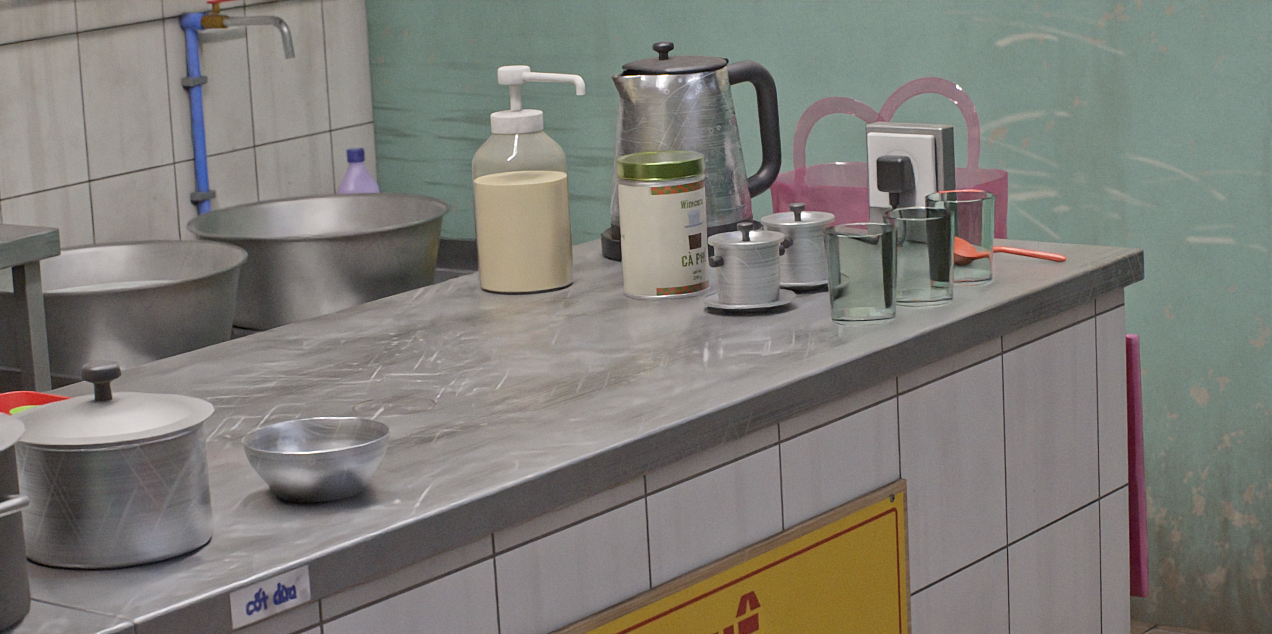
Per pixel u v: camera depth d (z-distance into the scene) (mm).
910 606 2786
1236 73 4357
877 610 2736
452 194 5325
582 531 2372
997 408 2912
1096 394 3083
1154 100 4448
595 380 2610
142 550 2072
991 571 2925
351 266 4725
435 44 5285
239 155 5126
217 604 2007
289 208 5092
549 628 2346
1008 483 2941
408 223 4752
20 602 1947
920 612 2817
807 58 4813
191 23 4963
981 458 2893
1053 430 3011
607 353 2722
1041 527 3005
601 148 5102
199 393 2641
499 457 2346
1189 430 4514
